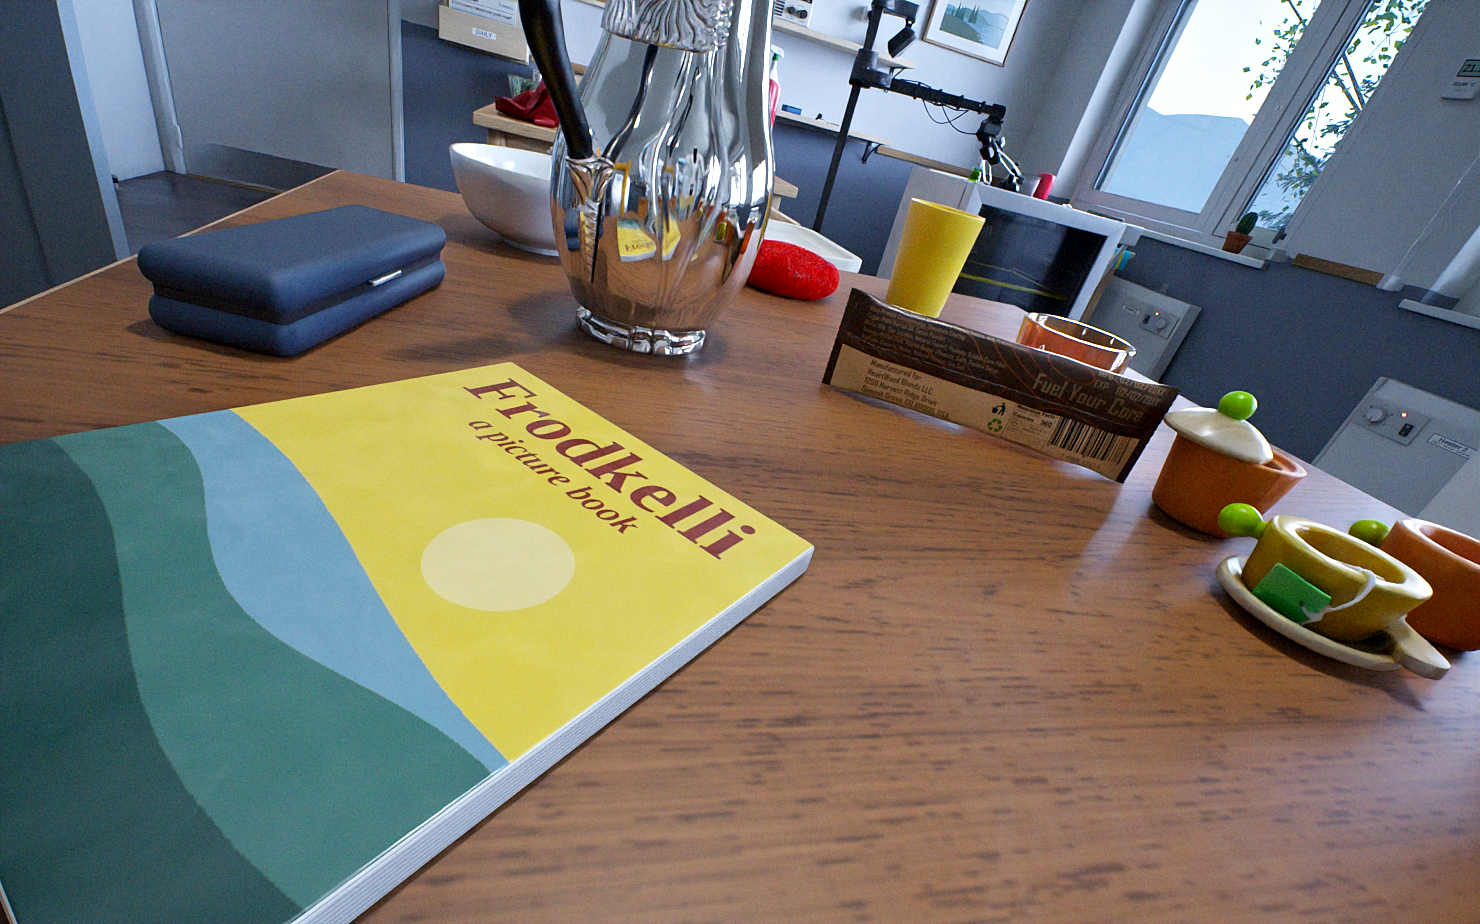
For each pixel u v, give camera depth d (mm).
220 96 2985
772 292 581
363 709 132
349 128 3145
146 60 2881
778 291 575
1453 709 252
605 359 358
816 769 160
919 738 176
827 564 238
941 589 241
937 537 274
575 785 142
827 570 235
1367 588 242
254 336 264
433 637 152
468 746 130
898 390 388
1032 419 371
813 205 3822
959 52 3535
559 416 262
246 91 2994
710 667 181
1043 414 369
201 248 260
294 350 272
